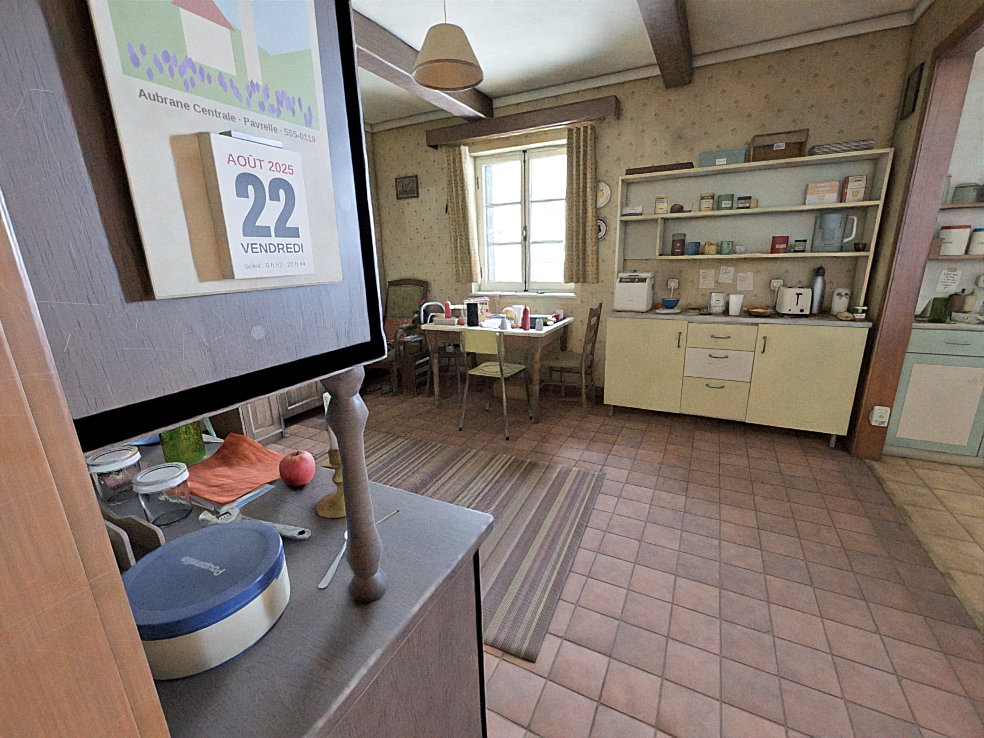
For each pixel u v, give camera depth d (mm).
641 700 1286
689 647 1452
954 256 2514
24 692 163
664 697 1293
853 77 2656
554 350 4028
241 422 2938
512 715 1255
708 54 2938
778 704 1264
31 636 163
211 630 444
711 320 2941
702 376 3068
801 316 2773
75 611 174
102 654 184
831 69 2693
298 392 3439
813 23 2588
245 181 302
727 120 2997
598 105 3195
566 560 1868
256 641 484
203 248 296
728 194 2960
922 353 2513
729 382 2996
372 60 2507
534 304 4006
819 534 1999
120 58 245
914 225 2318
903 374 2565
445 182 4115
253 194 308
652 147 3248
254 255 314
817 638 1472
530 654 1436
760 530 2039
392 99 3642
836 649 1430
